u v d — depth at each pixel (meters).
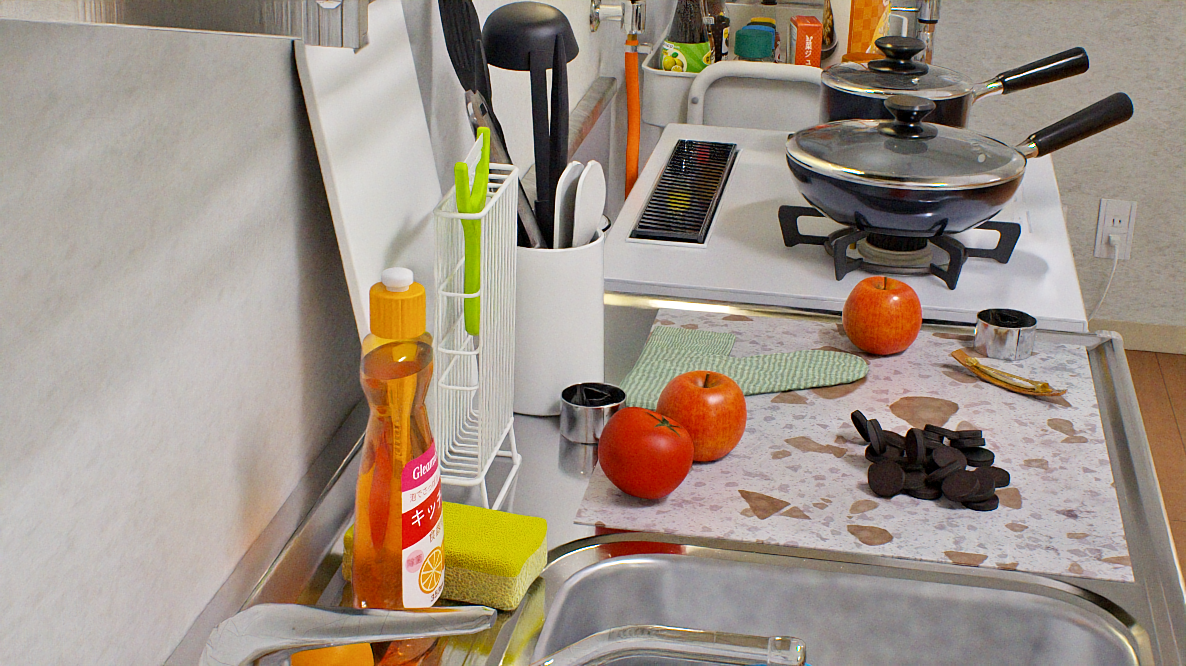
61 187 0.793
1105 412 1.427
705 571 1.189
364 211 1.137
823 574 1.179
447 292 1.157
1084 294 3.779
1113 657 1.116
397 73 1.231
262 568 1.060
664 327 1.553
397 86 1.228
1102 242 3.728
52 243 0.789
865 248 1.746
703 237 1.771
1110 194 3.700
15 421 0.770
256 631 0.834
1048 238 1.821
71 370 0.820
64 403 0.816
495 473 1.292
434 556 1.051
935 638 1.175
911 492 1.275
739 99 2.259
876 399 1.434
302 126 1.111
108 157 0.838
